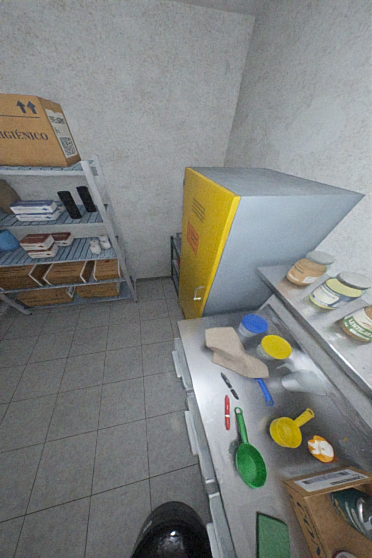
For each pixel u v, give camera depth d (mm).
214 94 1066
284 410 738
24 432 1217
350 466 615
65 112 1014
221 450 637
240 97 1075
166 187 1475
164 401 1390
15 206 1064
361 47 512
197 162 1361
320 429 694
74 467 1100
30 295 1759
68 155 974
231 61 971
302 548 490
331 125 620
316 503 550
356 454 642
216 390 787
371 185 540
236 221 546
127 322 1954
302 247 726
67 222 1162
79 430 1236
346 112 572
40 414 1297
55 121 870
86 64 890
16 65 855
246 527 513
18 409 1315
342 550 483
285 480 587
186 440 1217
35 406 1333
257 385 809
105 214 1156
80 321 1941
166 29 849
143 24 827
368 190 549
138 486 1051
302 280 627
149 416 1313
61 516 959
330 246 692
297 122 742
